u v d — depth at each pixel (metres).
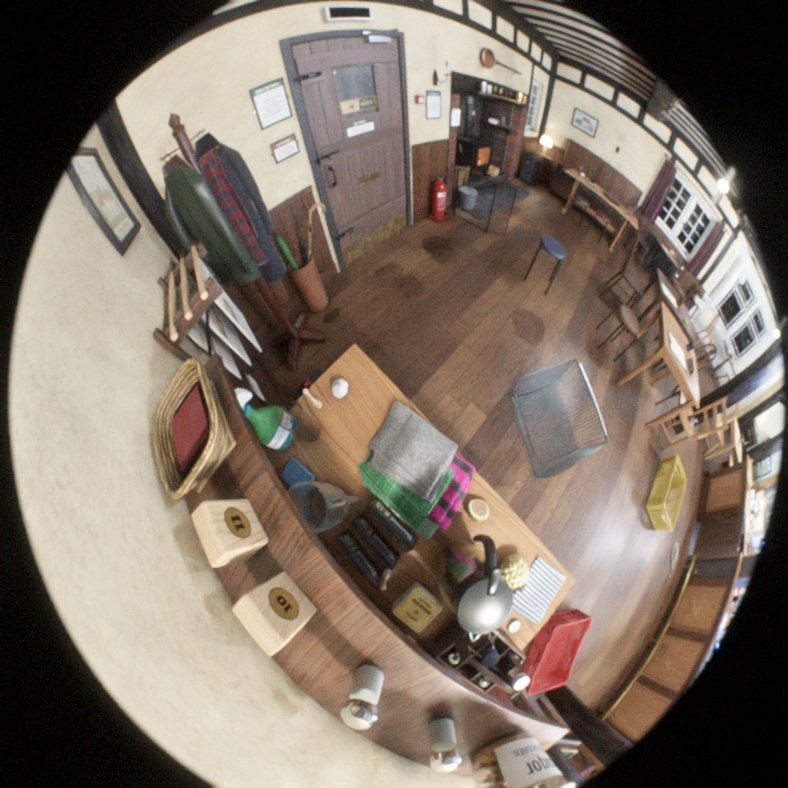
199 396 0.253
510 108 1.643
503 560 0.482
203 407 0.249
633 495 1.187
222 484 0.248
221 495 0.243
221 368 0.312
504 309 1.838
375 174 1.523
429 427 0.605
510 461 1.431
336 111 0.865
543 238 1.558
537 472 1.253
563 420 1.485
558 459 1.397
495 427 1.516
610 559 1.053
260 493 0.243
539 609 0.420
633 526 1.093
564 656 0.787
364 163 1.374
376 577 0.483
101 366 0.143
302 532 0.228
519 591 0.452
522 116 1.668
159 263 0.521
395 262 2.091
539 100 1.477
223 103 0.356
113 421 0.149
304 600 0.194
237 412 0.282
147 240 0.434
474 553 0.395
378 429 0.642
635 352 1.629
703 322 1.401
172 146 0.325
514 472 1.405
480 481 0.577
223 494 0.243
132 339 0.257
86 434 0.085
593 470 1.330
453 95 1.112
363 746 0.095
